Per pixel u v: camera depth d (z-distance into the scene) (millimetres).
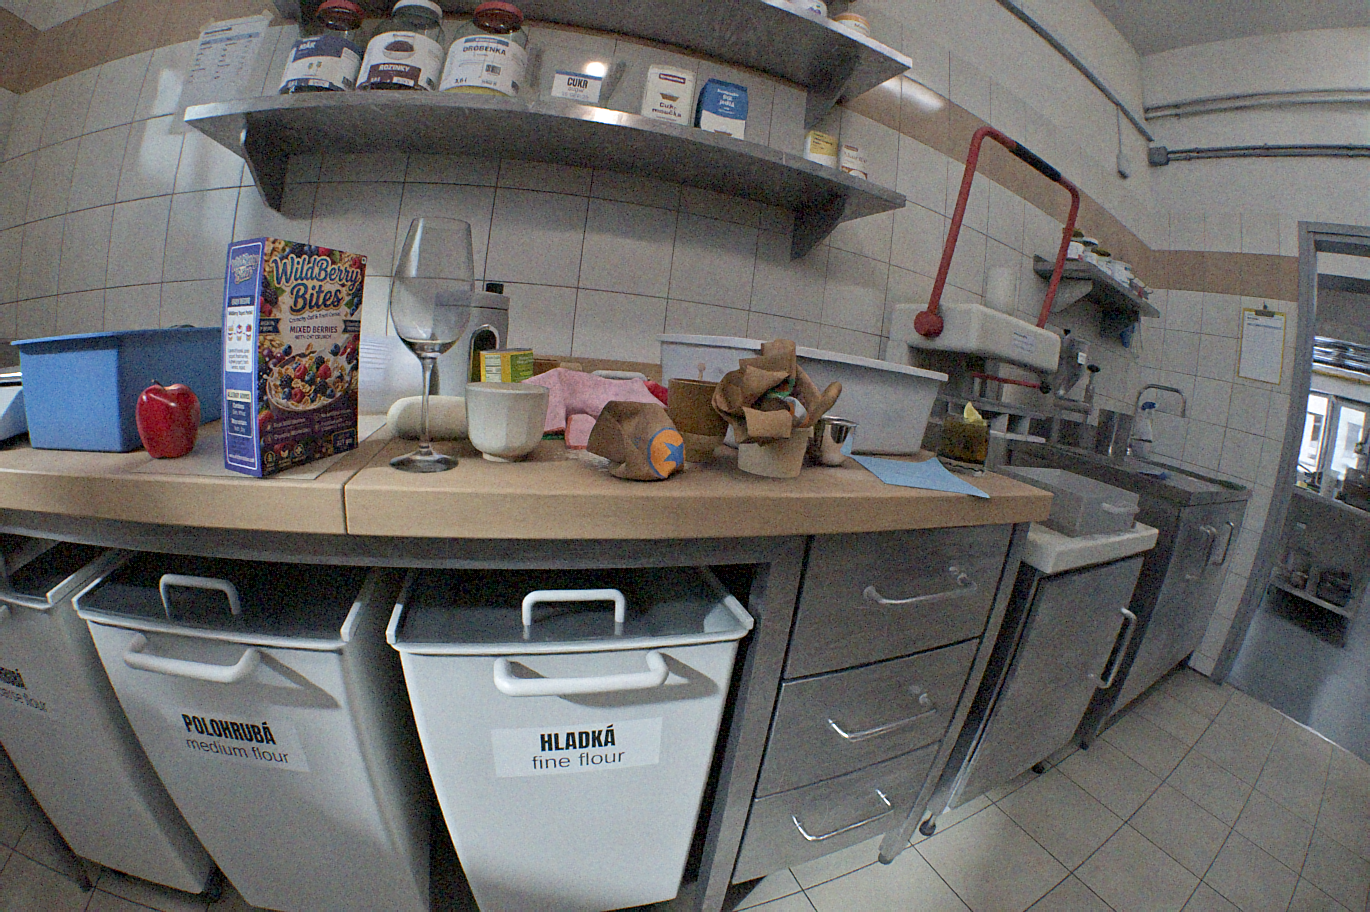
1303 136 914
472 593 920
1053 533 848
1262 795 804
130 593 378
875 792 772
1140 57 1591
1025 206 1454
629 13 834
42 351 238
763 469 579
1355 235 812
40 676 246
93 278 580
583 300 1065
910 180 1272
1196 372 1696
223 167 678
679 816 637
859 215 1111
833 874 880
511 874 570
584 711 532
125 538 298
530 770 525
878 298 1323
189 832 428
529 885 588
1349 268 1838
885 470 695
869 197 969
